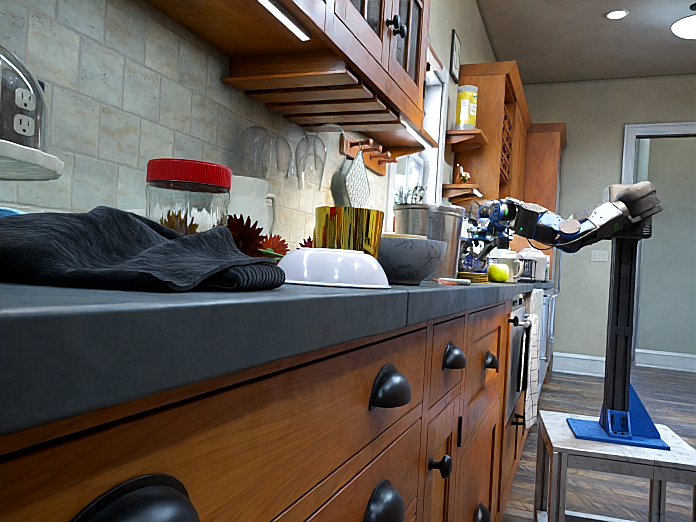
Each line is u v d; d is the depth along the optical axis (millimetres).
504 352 1851
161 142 1178
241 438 355
